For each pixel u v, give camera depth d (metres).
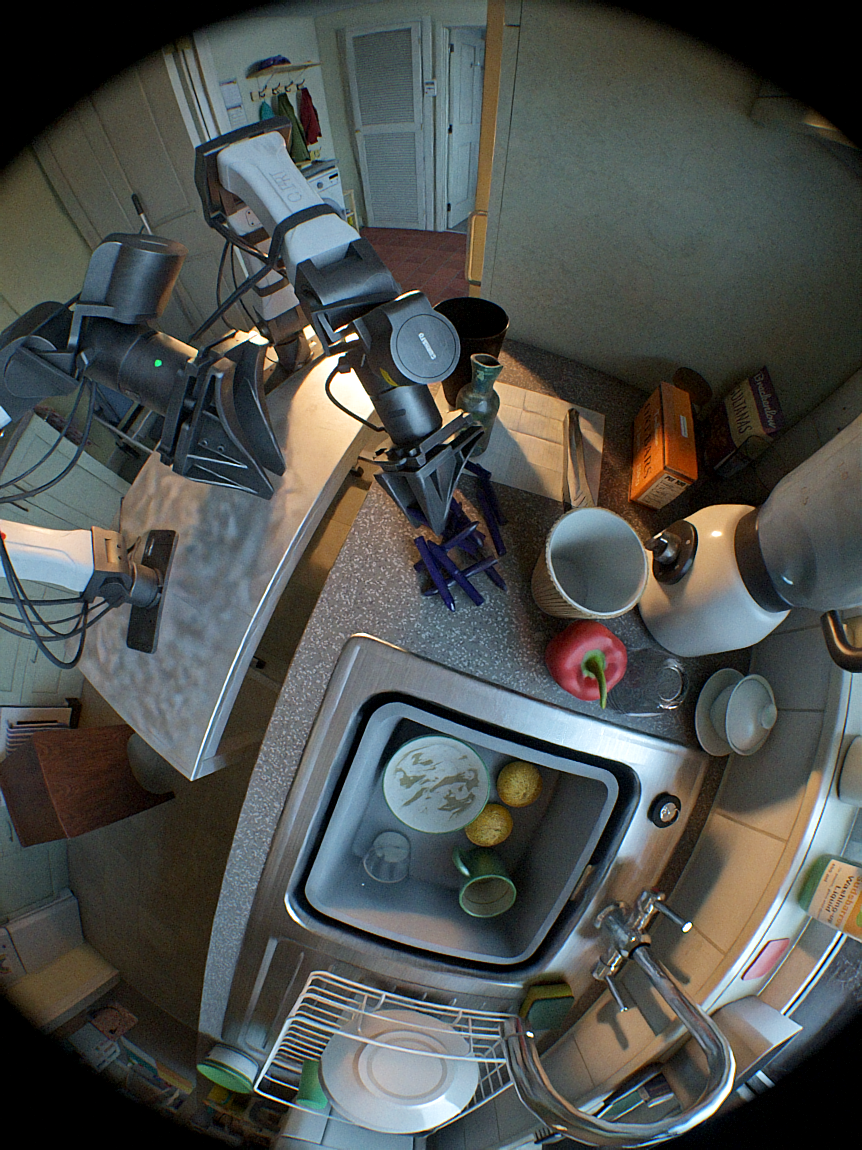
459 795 0.454
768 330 0.247
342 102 0.835
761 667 0.341
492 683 0.360
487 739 0.371
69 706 1.055
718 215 0.156
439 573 0.365
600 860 0.322
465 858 0.429
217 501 0.470
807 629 0.276
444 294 1.788
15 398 0.094
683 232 0.204
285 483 0.475
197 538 0.455
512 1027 0.104
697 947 0.185
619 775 0.369
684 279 0.262
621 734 0.343
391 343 0.199
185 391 0.168
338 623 0.378
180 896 0.943
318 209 0.169
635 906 0.247
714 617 0.263
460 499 0.414
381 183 1.653
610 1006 0.207
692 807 0.314
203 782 1.115
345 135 1.178
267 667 1.243
